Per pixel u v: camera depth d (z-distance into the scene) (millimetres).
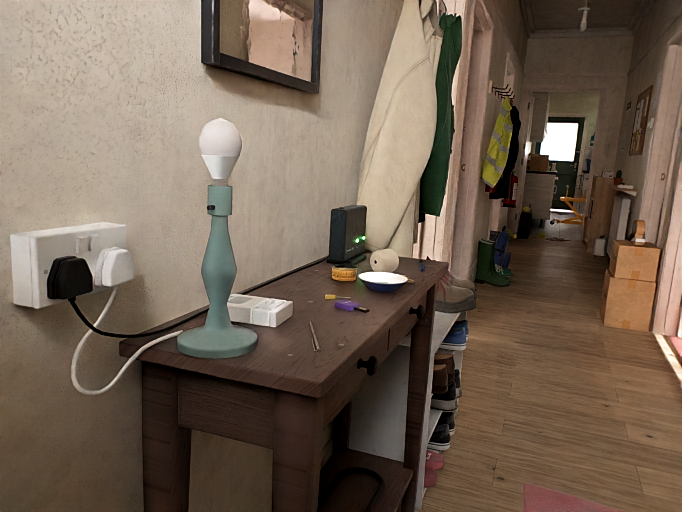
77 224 751
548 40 7695
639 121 5664
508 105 4551
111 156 793
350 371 945
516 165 8057
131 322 871
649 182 4765
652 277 3738
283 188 1305
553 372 2965
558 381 2849
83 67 732
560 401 2615
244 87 1098
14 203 662
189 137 953
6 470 696
